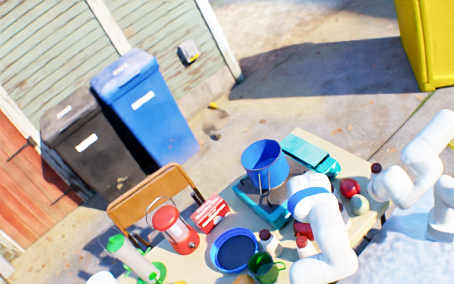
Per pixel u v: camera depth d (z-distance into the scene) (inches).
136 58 100.10
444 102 90.68
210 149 119.54
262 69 144.52
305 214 35.12
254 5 205.61
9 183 110.02
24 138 107.94
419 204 51.42
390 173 34.81
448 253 43.61
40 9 96.21
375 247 49.79
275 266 43.95
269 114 120.27
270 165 47.73
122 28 112.08
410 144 35.07
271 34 165.76
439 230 43.98
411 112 93.70
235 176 105.03
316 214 33.47
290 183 38.94
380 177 35.81
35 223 120.08
